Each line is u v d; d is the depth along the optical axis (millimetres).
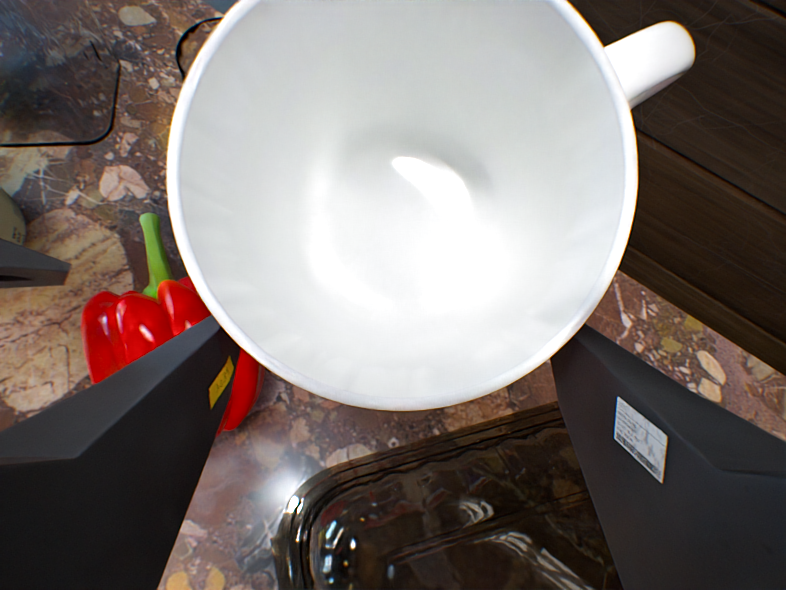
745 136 316
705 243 391
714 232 378
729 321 435
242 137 127
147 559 93
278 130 147
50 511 69
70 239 355
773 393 336
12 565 64
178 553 290
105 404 85
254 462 308
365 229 184
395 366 133
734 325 434
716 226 373
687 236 396
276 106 136
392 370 128
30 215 360
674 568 82
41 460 68
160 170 377
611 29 319
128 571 88
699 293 432
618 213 98
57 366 324
